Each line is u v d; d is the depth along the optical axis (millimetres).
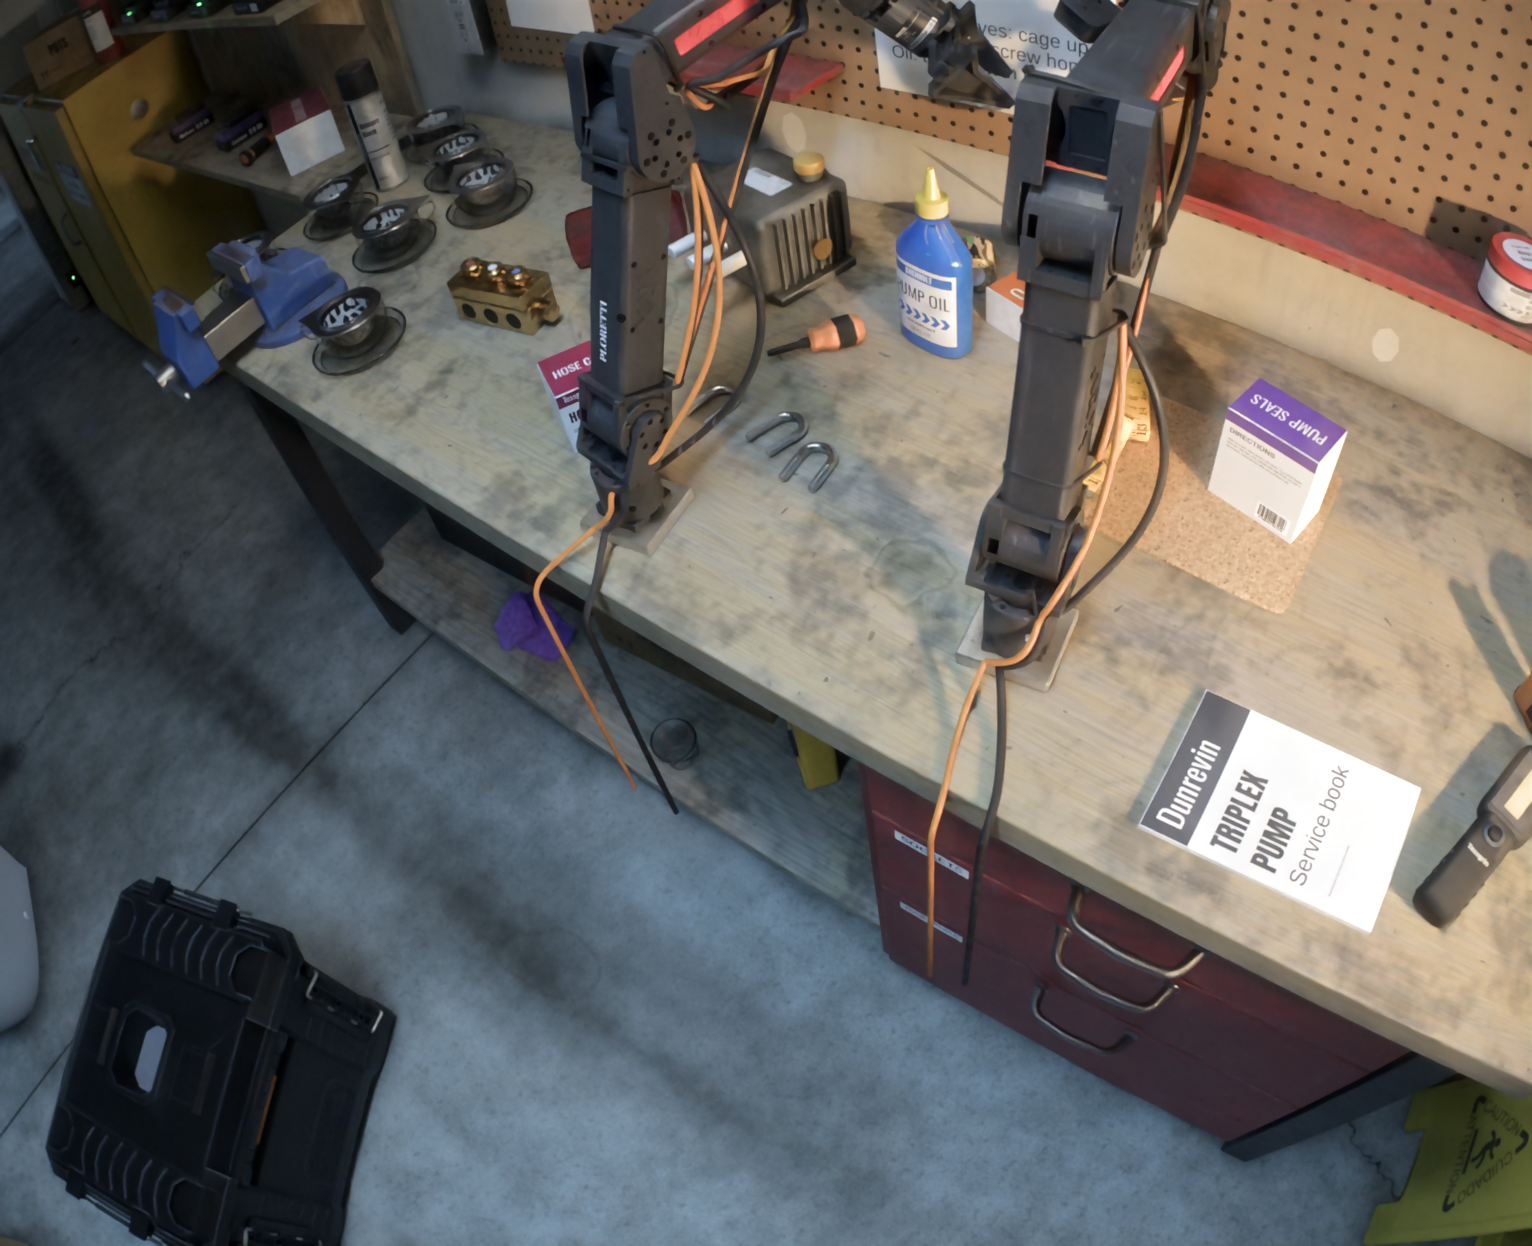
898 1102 1436
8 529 2523
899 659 872
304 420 1218
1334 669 818
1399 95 761
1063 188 584
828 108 1215
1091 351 642
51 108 1946
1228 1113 1123
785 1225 1322
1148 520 742
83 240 2562
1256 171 929
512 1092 1480
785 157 1191
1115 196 562
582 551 981
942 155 1198
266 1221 1096
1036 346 657
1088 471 731
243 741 1954
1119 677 839
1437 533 896
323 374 1221
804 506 989
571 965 1620
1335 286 987
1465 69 695
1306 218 872
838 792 1584
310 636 2117
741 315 1187
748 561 953
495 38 1464
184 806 1860
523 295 1162
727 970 1599
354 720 1967
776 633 900
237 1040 1154
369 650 2076
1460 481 934
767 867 1709
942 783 792
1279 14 782
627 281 800
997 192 1191
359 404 1169
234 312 1215
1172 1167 1311
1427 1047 622
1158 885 722
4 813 1865
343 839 1796
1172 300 1148
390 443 1115
